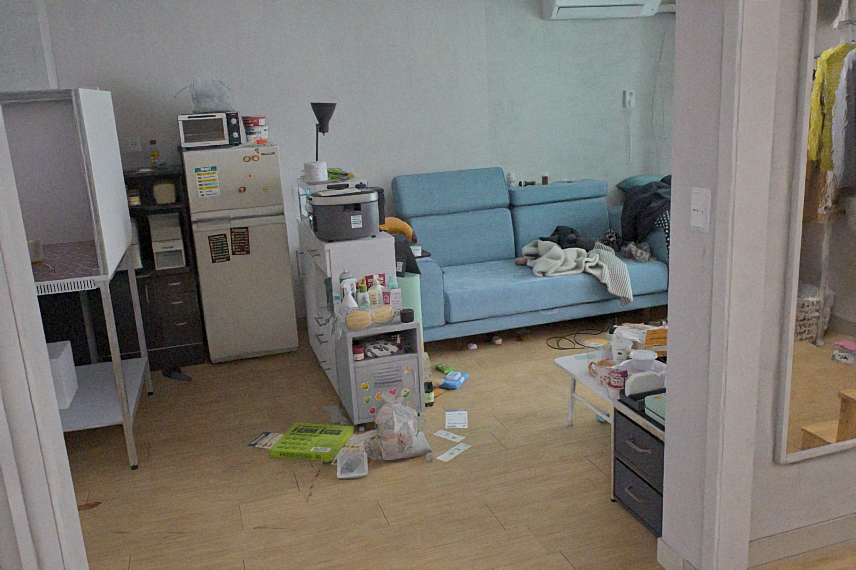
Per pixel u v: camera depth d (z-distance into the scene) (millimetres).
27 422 1549
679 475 2325
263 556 2643
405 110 5068
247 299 4489
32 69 4058
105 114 3545
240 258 4423
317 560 2602
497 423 3582
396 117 5059
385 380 3522
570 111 5440
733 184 1923
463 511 2853
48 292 3033
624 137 5621
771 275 2211
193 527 2848
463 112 5195
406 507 2902
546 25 5241
